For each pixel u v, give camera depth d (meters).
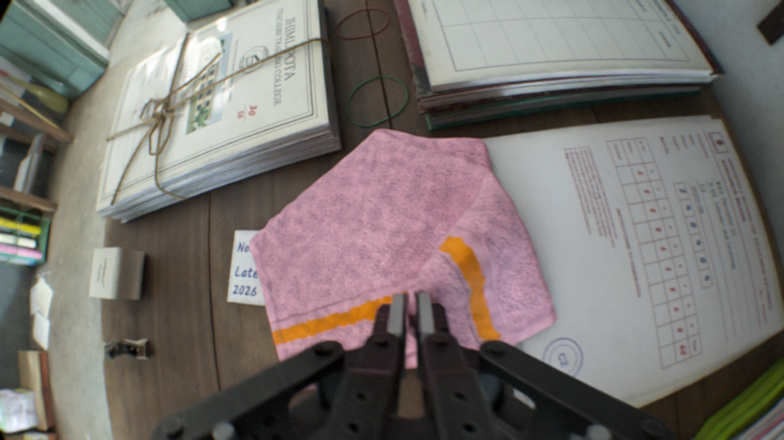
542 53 0.190
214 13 1.524
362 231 0.208
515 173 0.198
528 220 0.189
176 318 0.226
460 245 0.144
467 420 0.051
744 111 0.197
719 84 0.219
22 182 1.105
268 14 0.253
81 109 1.558
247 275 0.226
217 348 0.215
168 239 0.247
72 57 1.326
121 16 1.807
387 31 0.276
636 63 0.180
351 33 0.281
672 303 0.161
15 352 0.992
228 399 0.059
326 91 0.232
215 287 0.228
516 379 0.069
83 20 1.396
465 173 0.182
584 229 0.183
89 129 1.457
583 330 0.167
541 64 0.187
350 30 0.283
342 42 0.279
